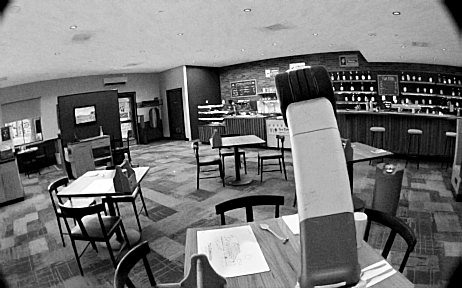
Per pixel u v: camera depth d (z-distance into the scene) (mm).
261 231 1201
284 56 8360
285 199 3327
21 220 2586
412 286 543
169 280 1776
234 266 925
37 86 5986
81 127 5112
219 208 1582
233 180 4285
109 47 4738
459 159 2232
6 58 2888
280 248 1025
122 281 861
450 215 1822
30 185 4418
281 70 8618
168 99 9894
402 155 4438
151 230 2674
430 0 1406
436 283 1023
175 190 4040
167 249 2271
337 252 284
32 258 1745
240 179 4267
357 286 253
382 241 1888
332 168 341
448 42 2520
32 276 1453
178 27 4270
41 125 6380
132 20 3429
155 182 4531
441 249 1373
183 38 5140
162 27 4117
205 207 3292
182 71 9015
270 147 6790
